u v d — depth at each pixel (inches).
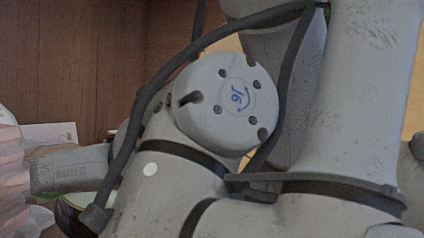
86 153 19.42
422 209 18.91
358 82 12.58
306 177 12.02
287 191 12.40
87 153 19.42
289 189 12.36
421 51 66.08
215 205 13.18
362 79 12.58
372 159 12.15
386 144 12.38
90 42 48.92
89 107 49.39
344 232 11.47
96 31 49.42
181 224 12.97
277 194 14.54
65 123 45.81
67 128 45.78
